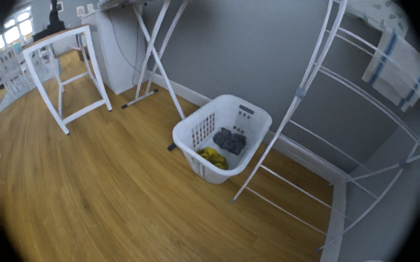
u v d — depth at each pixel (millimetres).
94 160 749
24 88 1384
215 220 611
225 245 523
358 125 524
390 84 259
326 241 483
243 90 918
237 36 734
